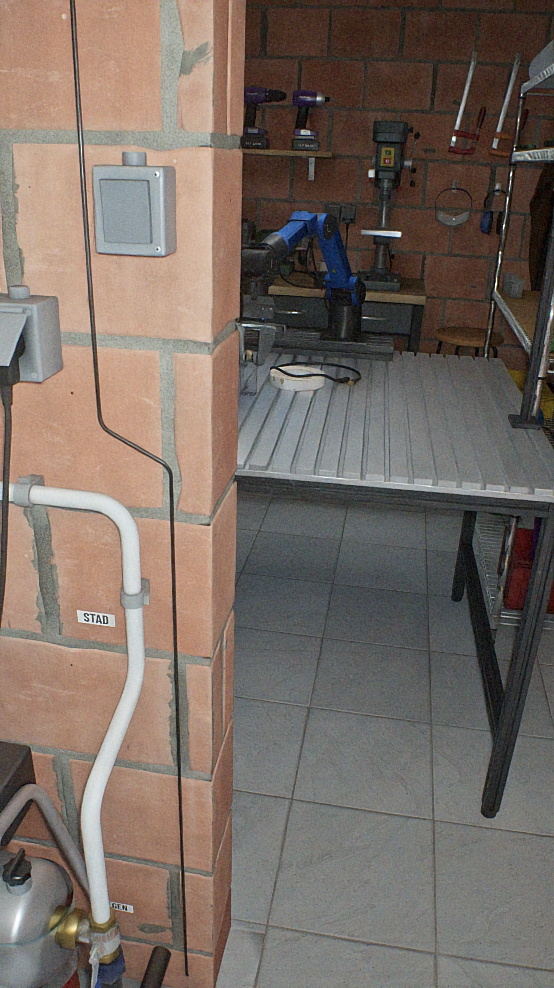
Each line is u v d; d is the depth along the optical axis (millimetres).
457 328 3337
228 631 1034
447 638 2225
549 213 3153
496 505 1313
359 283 1983
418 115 3189
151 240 689
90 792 797
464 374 1986
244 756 1758
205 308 753
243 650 2137
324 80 3193
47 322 754
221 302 794
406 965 1297
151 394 802
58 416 832
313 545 2727
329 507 3025
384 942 1337
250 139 3123
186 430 812
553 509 1295
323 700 1951
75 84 676
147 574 899
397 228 3192
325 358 2083
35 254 761
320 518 2931
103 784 807
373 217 3394
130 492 856
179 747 995
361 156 3298
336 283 1985
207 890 1120
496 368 2011
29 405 832
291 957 1306
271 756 1761
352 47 3122
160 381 797
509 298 2664
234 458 953
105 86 683
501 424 1580
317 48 3146
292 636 2208
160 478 842
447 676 2059
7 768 906
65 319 785
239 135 802
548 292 1463
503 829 1584
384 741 1819
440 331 3261
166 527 868
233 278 840
